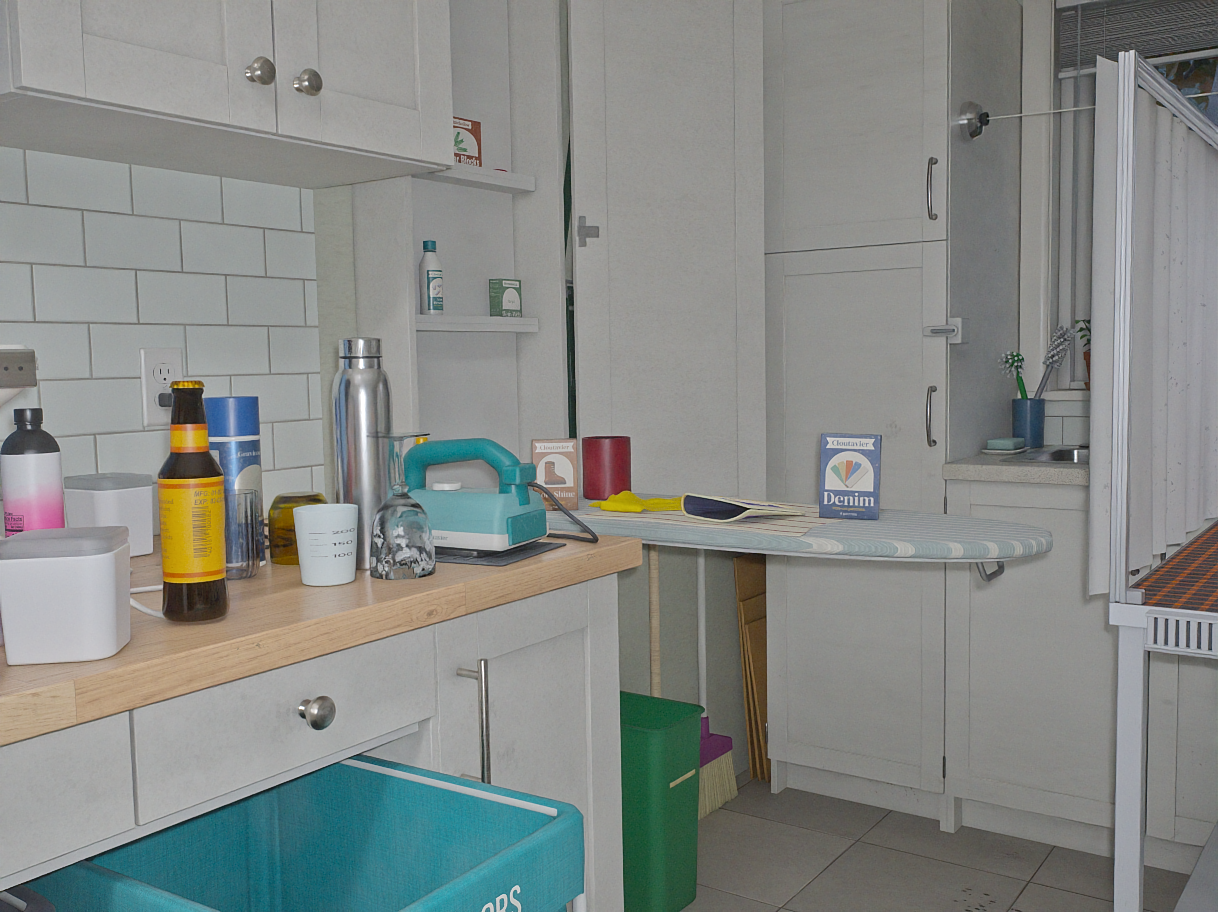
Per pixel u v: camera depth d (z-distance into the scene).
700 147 2.362
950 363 2.722
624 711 2.587
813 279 2.882
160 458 1.702
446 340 2.187
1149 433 1.764
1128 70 1.461
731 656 3.171
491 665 1.413
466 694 1.365
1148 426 1.760
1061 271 3.183
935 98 2.663
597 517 1.838
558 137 2.259
